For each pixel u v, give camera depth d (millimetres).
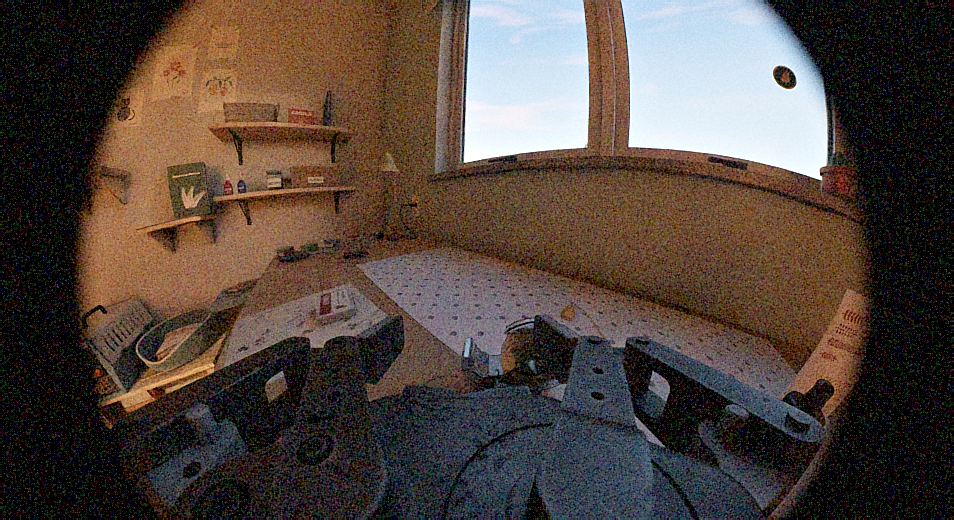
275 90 485
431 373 166
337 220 978
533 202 487
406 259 530
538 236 504
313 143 739
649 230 312
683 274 278
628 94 295
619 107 323
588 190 381
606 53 272
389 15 651
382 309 272
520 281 397
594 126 382
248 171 544
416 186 862
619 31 229
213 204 455
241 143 471
